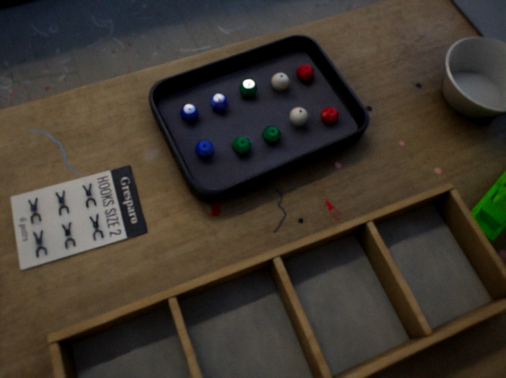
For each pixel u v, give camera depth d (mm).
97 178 336
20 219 317
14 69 1363
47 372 277
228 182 339
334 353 288
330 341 291
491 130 390
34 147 345
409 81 407
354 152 368
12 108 359
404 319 294
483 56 402
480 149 380
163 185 340
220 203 337
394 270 290
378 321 300
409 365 297
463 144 381
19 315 290
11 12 1463
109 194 332
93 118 361
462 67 410
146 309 274
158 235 322
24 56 1388
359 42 424
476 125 391
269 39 416
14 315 290
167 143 346
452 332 275
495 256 300
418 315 278
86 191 327
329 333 293
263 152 353
